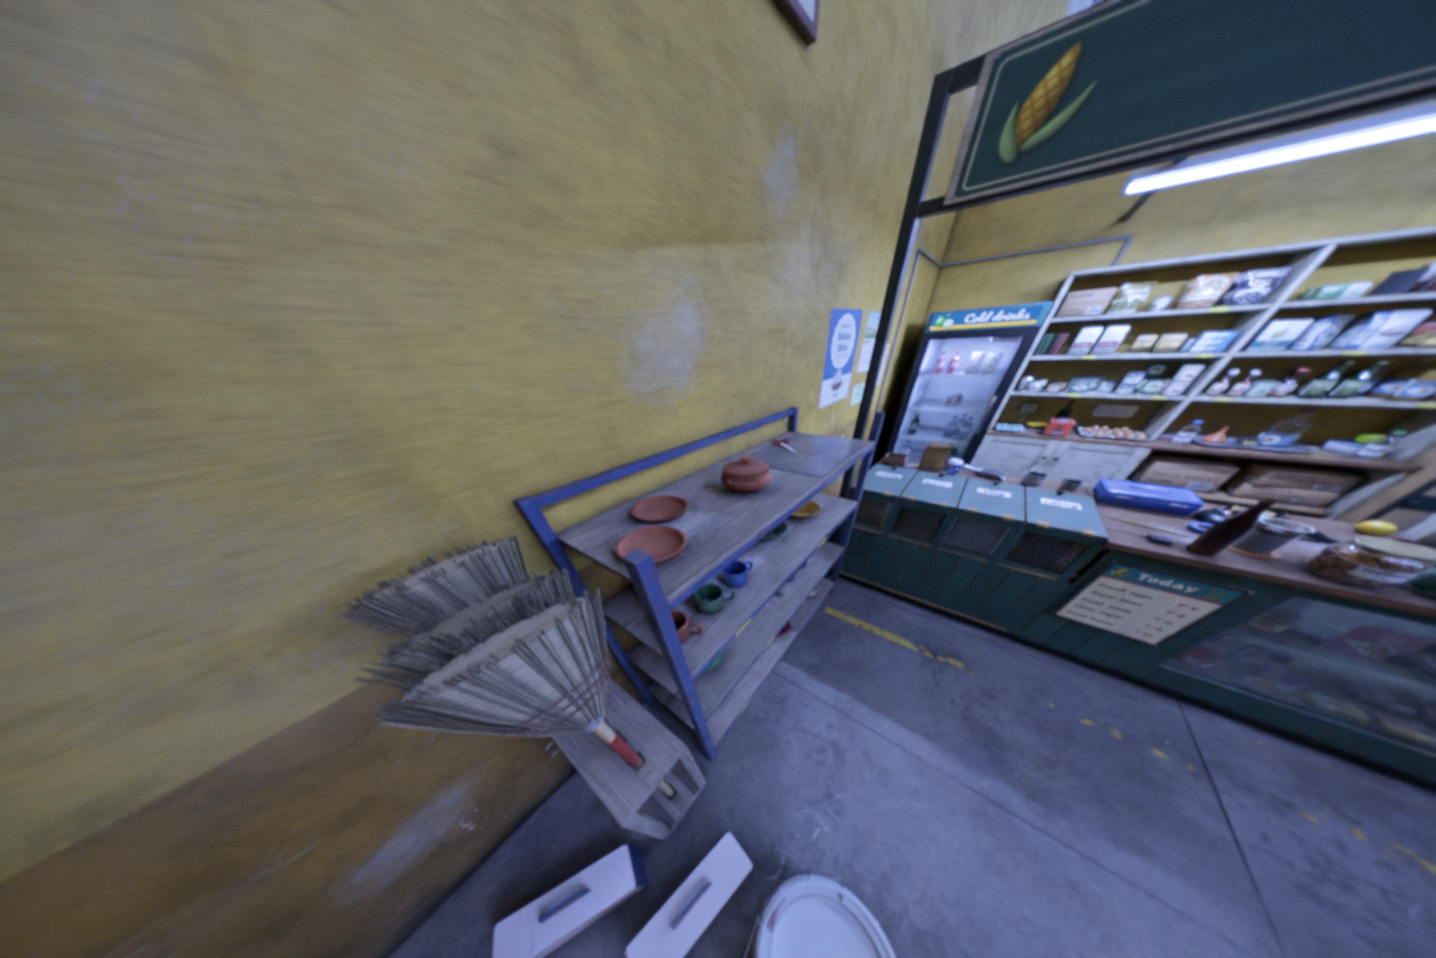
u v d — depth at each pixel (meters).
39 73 0.241
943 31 1.179
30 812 0.355
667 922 0.763
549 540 0.691
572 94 0.472
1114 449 2.116
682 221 0.679
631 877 0.832
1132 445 2.062
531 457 0.626
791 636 1.531
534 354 0.562
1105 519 1.211
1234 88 0.584
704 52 0.587
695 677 0.742
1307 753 1.113
